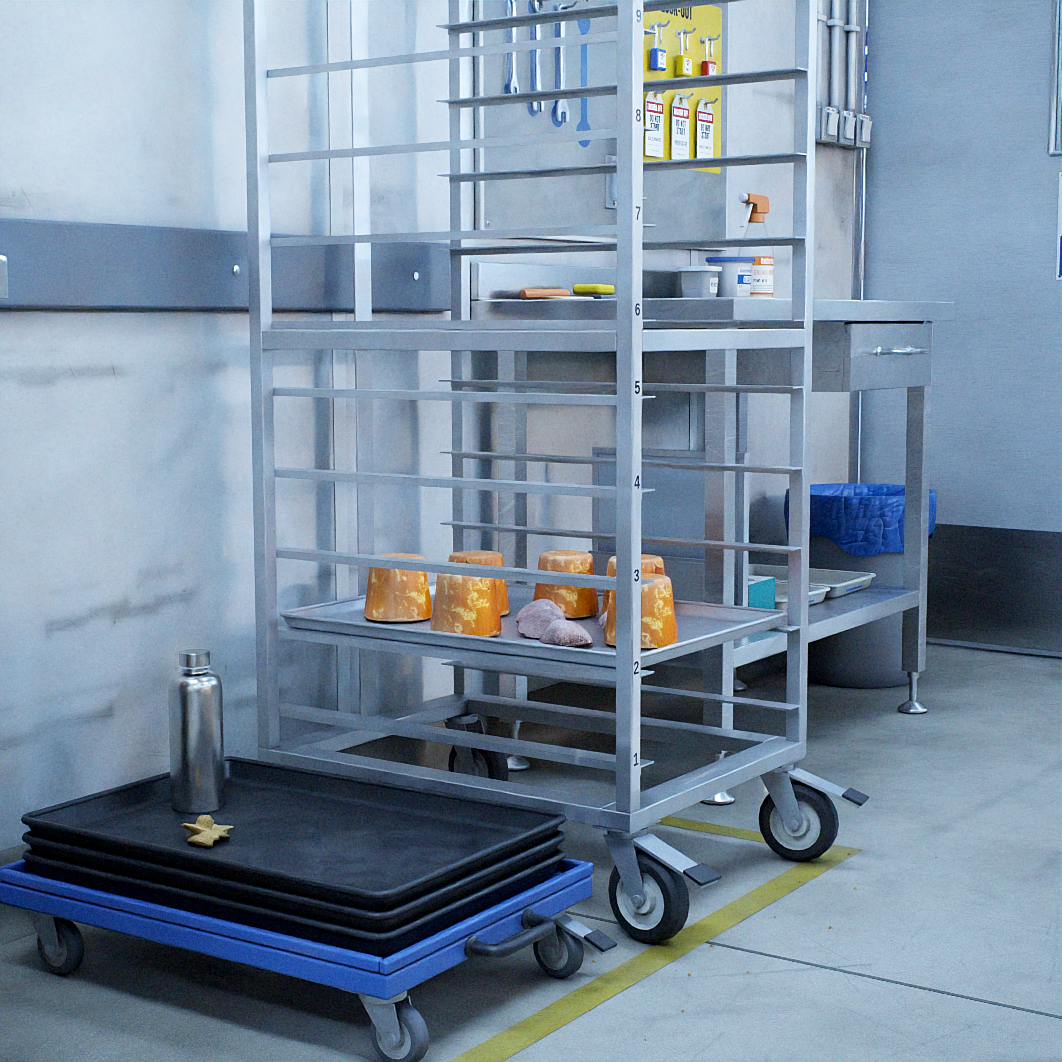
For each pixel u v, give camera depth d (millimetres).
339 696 3080
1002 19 4456
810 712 3912
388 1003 2031
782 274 4373
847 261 4677
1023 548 4546
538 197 3460
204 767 2451
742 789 3268
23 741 2519
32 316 2487
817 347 3479
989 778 3341
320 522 3015
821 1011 2213
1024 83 4437
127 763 2685
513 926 2195
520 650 2549
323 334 2650
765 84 4239
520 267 3411
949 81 4556
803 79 2717
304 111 2920
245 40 2683
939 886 2702
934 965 2370
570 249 2981
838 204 4611
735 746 2865
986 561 4610
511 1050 2095
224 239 2751
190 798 2452
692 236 3964
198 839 2294
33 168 2473
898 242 4682
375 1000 2029
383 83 3081
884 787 3279
